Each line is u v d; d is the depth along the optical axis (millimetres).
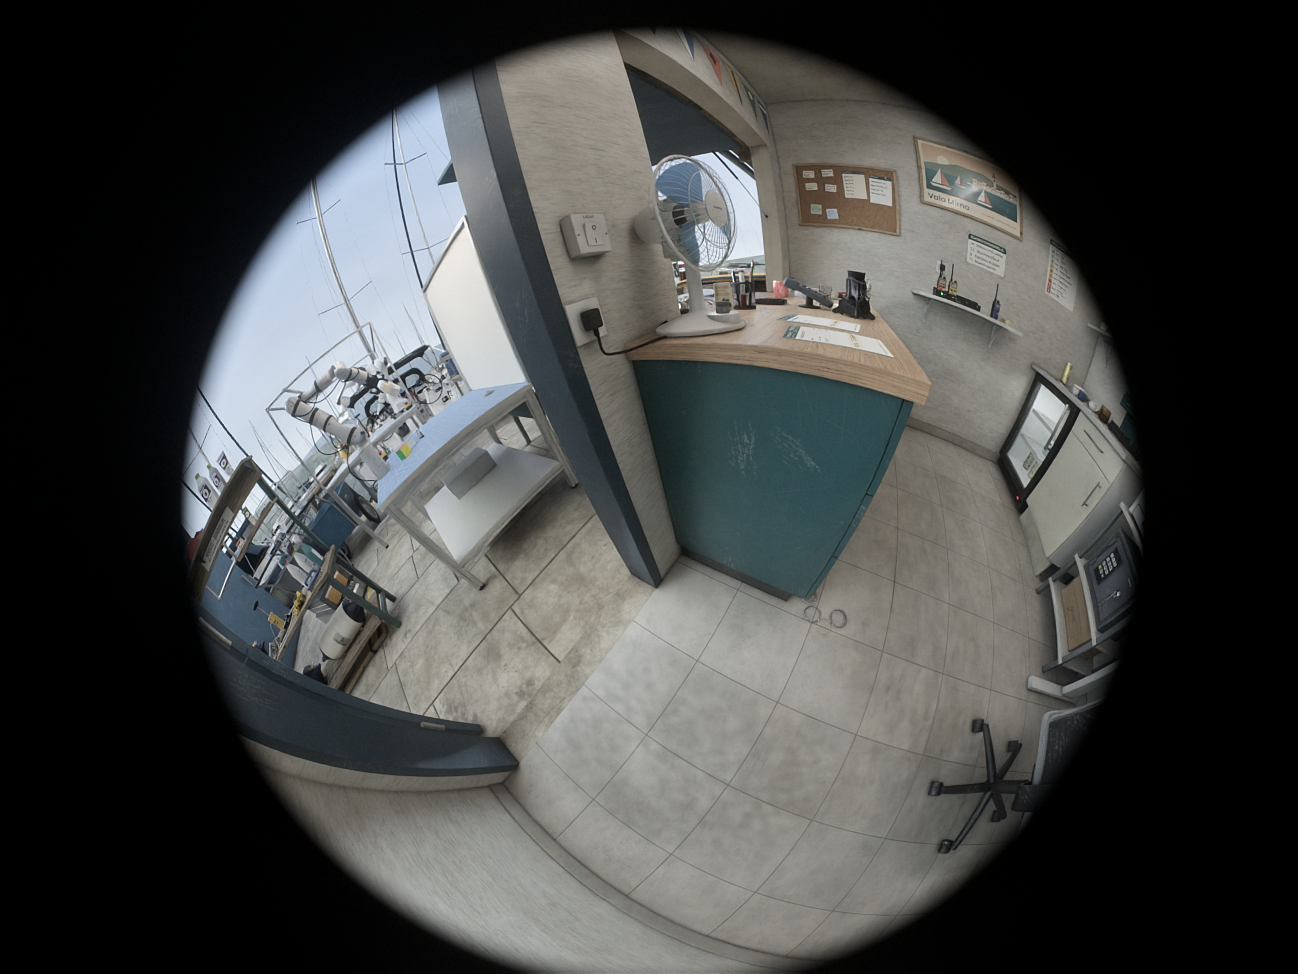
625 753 658
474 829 277
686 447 666
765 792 492
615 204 314
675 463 739
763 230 1029
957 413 1147
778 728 633
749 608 951
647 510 834
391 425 1508
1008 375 654
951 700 448
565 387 455
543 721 752
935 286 724
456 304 943
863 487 431
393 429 1542
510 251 257
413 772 265
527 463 1557
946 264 559
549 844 379
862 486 431
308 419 464
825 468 464
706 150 660
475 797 407
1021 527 691
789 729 621
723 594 1014
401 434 5565
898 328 1116
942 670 540
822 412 392
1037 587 455
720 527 832
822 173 588
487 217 208
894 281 905
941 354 998
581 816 492
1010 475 849
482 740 604
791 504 586
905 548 928
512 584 1224
